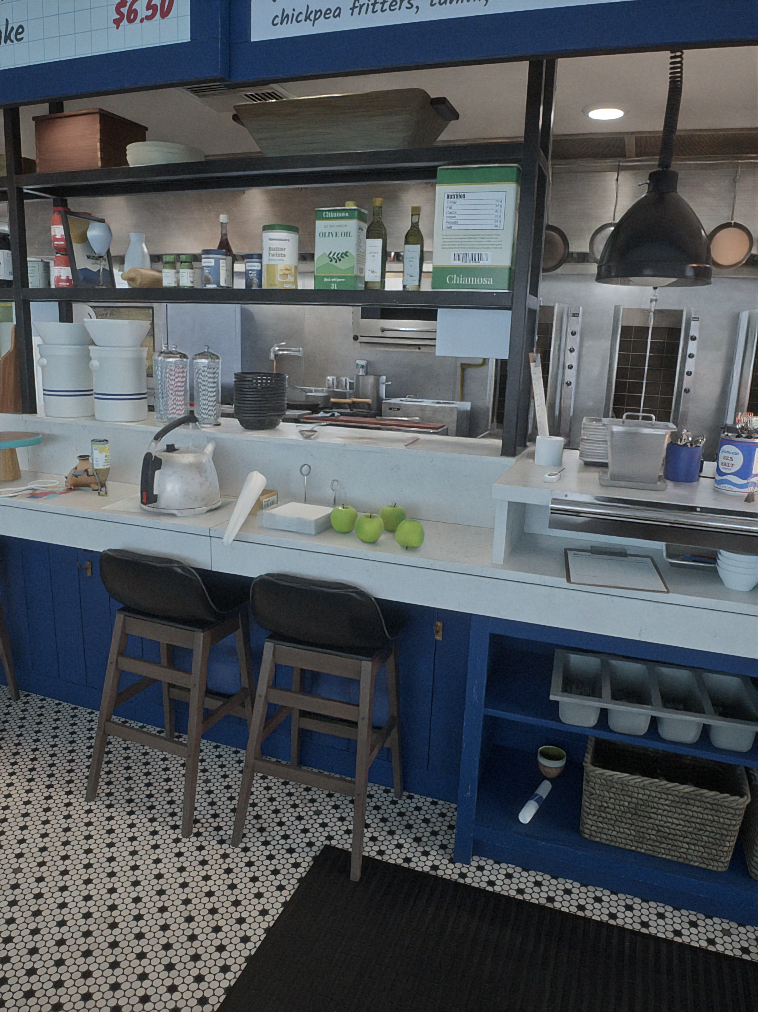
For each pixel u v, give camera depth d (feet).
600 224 11.228
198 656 6.877
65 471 8.759
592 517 5.442
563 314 13.846
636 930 5.886
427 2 4.378
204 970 5.386
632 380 14.625
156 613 6.928
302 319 17.750
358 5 4.524
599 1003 5.194
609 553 6.203
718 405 14.916
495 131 9.947
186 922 5.836
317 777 6.529
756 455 5.506
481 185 6.458
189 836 6.863
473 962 5.536
